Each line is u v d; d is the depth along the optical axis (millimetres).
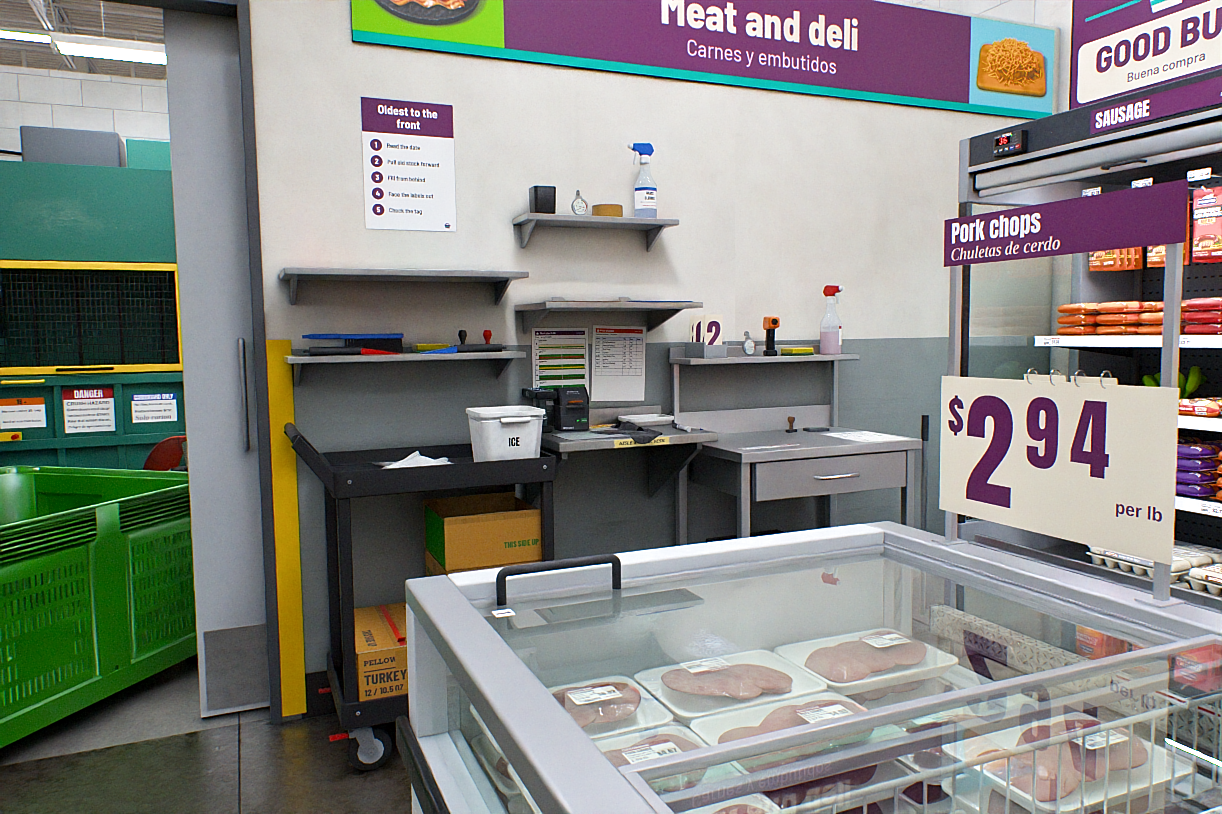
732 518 3487
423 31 2869
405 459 2900
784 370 3536
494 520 2653
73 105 6697
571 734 865
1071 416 1367
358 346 2708
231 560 2875
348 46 2793
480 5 2937
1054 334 4094
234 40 2773
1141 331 3019
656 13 3192
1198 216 2990
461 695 1187
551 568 1405
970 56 3786
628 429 2971
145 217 6134
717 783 818
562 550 3207
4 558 2557
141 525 3002
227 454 2848
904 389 3788
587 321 3183
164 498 3114
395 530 2959
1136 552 1279
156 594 3076
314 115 2767
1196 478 2810
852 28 3535
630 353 3257
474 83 2960
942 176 3789
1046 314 4091
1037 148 2908
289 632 2843
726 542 1644
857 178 3612
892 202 3692
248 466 2876
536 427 2661
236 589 2888
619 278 3221
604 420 3222
